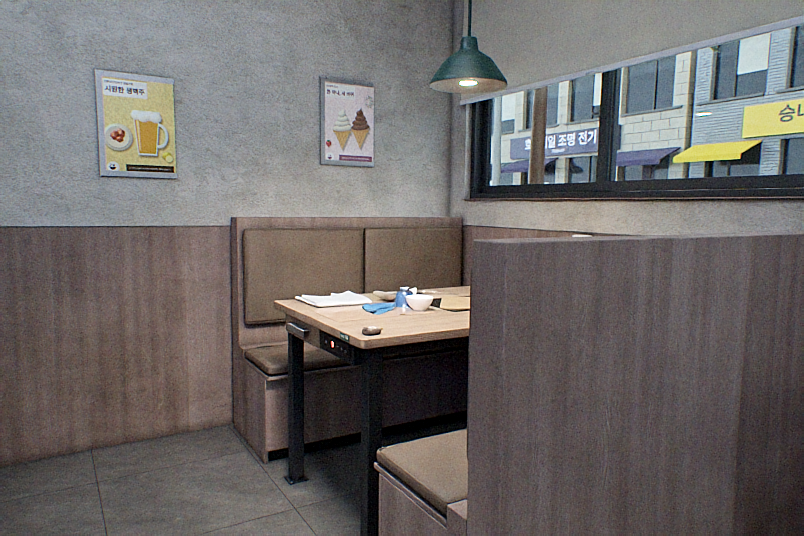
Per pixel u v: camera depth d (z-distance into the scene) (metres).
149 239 2.787
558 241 1.238
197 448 2.760
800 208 1.953
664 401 1.465
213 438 2.876
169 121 2.777
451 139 3.577
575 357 1.294
